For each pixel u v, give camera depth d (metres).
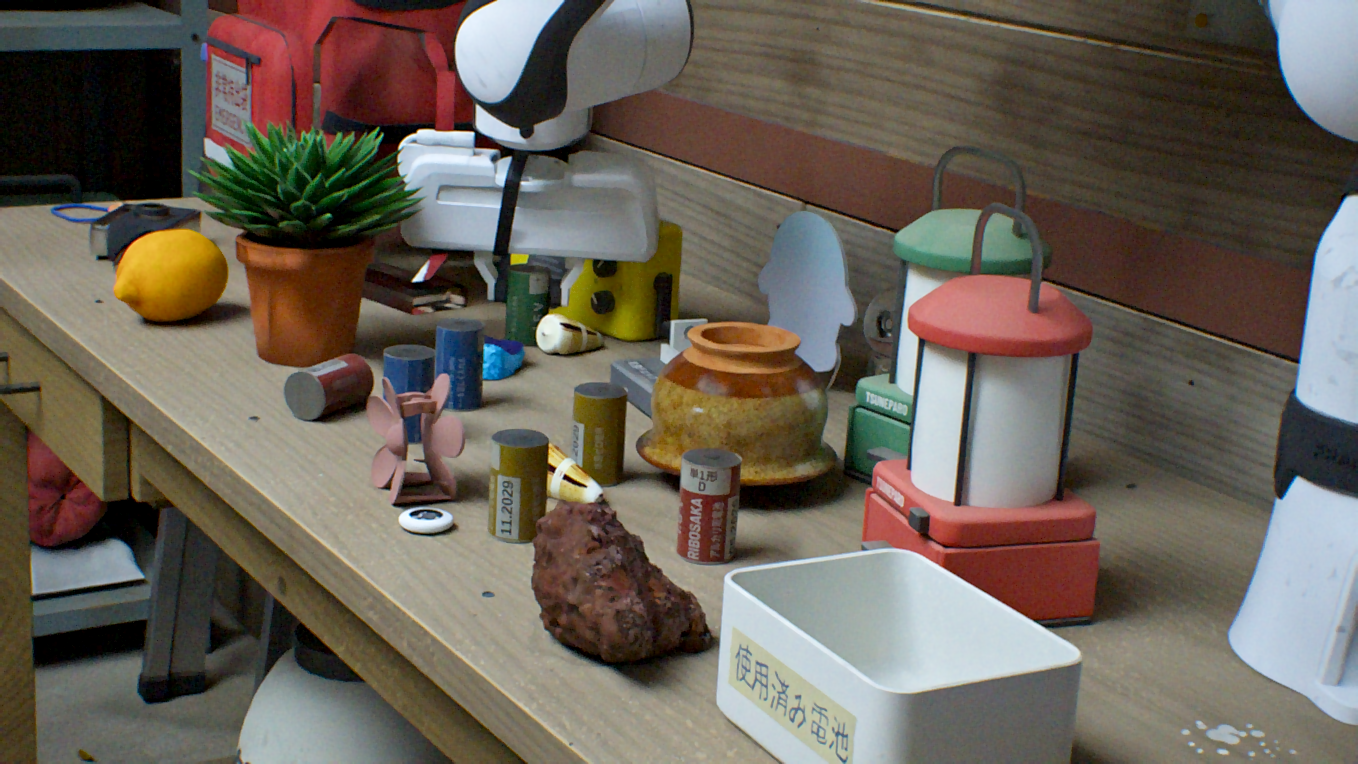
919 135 1.620
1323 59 0.940
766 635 0.947
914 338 1.310
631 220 1.595
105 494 1.612
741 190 1.840
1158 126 1.402
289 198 1.484
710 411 1.273
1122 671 1.076
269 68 1.852
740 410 1.270
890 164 1.650
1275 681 1.074
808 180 1.747
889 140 1.653
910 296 1.313
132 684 2.880
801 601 1.012
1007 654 0.963
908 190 1.634
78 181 2.899
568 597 1.033
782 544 1.232
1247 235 1.345
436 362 1.457
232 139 1.948
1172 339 1.412
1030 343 1.078
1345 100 0.940
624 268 1.651
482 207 1.598
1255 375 1.352
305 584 1.321
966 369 1.099
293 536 1.234
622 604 1.015
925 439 1.127
